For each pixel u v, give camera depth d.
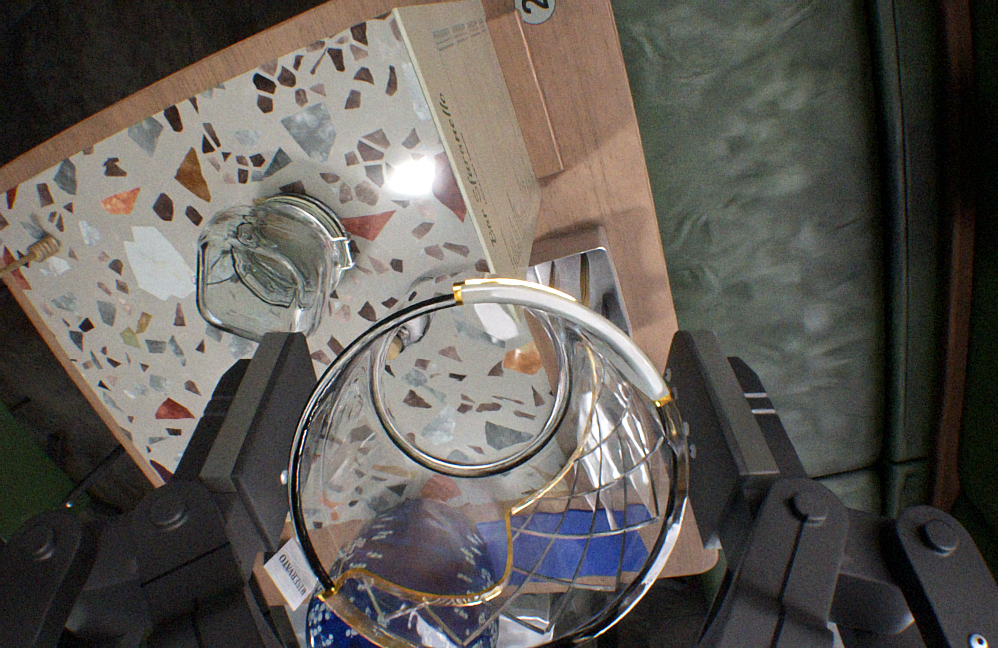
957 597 0.067
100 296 0.580
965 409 0.766
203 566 0.071
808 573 0.071
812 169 0.698
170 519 0.075
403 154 0.461
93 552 0.076
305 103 0.449
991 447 0.706
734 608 0.063
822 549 0.073
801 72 0.642
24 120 1.287
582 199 0.463
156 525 0.076
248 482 0.087
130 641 0.082
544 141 0.425
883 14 0.601
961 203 0.762
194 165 0.489
